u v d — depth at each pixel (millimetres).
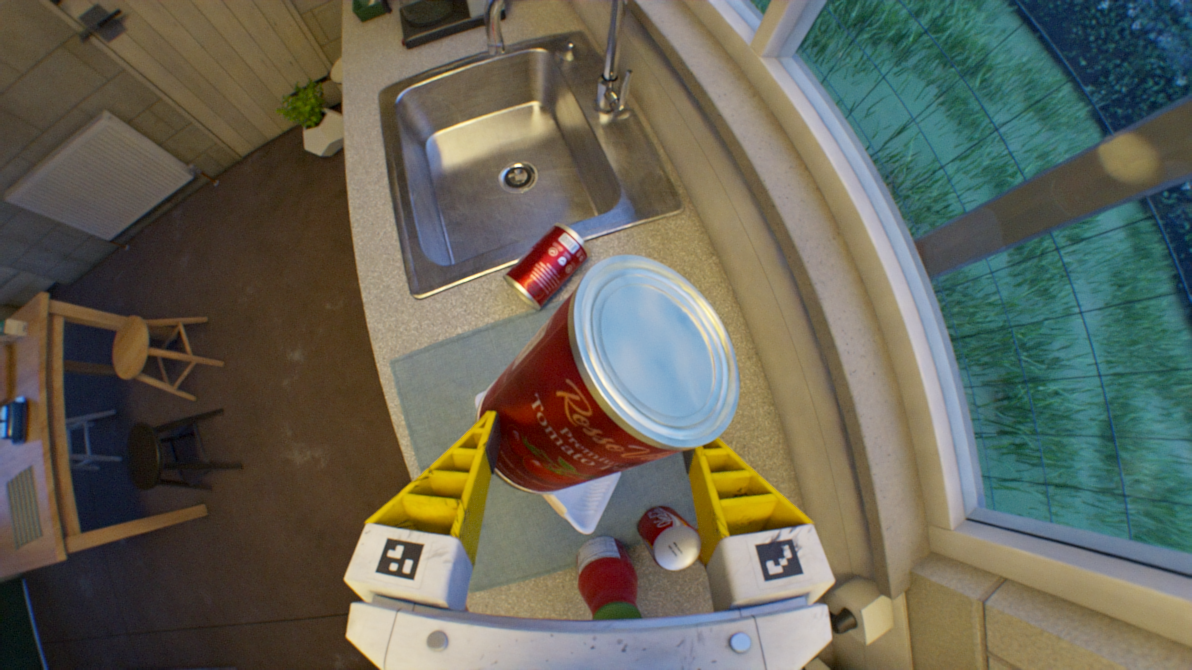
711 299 626
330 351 1487
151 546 1248
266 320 1495
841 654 492
